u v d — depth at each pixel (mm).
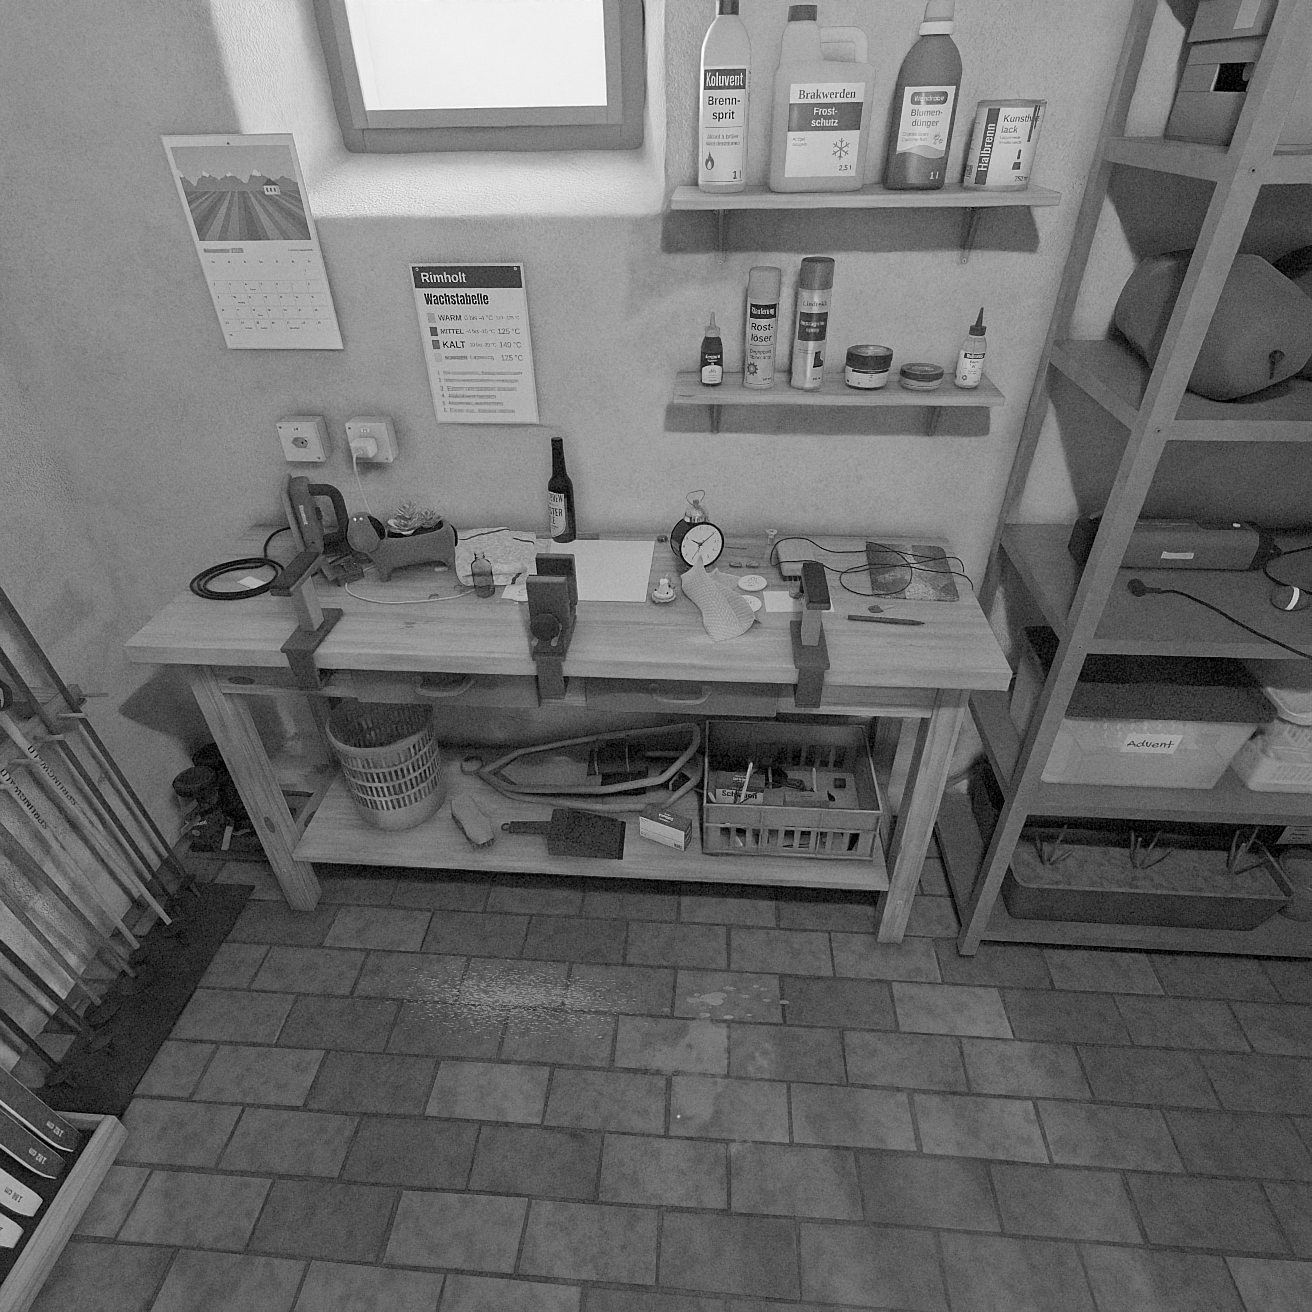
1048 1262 1402
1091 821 1935
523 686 1526
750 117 1344
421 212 1484
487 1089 1663
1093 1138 1565
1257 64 1024
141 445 1781
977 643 1421
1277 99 915
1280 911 1855
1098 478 1661
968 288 1468
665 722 2134
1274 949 1793
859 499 1723
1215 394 1173
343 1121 1616
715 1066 1694
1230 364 1115
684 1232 1448
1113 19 1235
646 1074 1684
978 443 1634
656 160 1496
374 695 1569
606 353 1587
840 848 1884
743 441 1670
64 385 1714
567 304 1540
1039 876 1800
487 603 1562
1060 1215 1460
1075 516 1710
